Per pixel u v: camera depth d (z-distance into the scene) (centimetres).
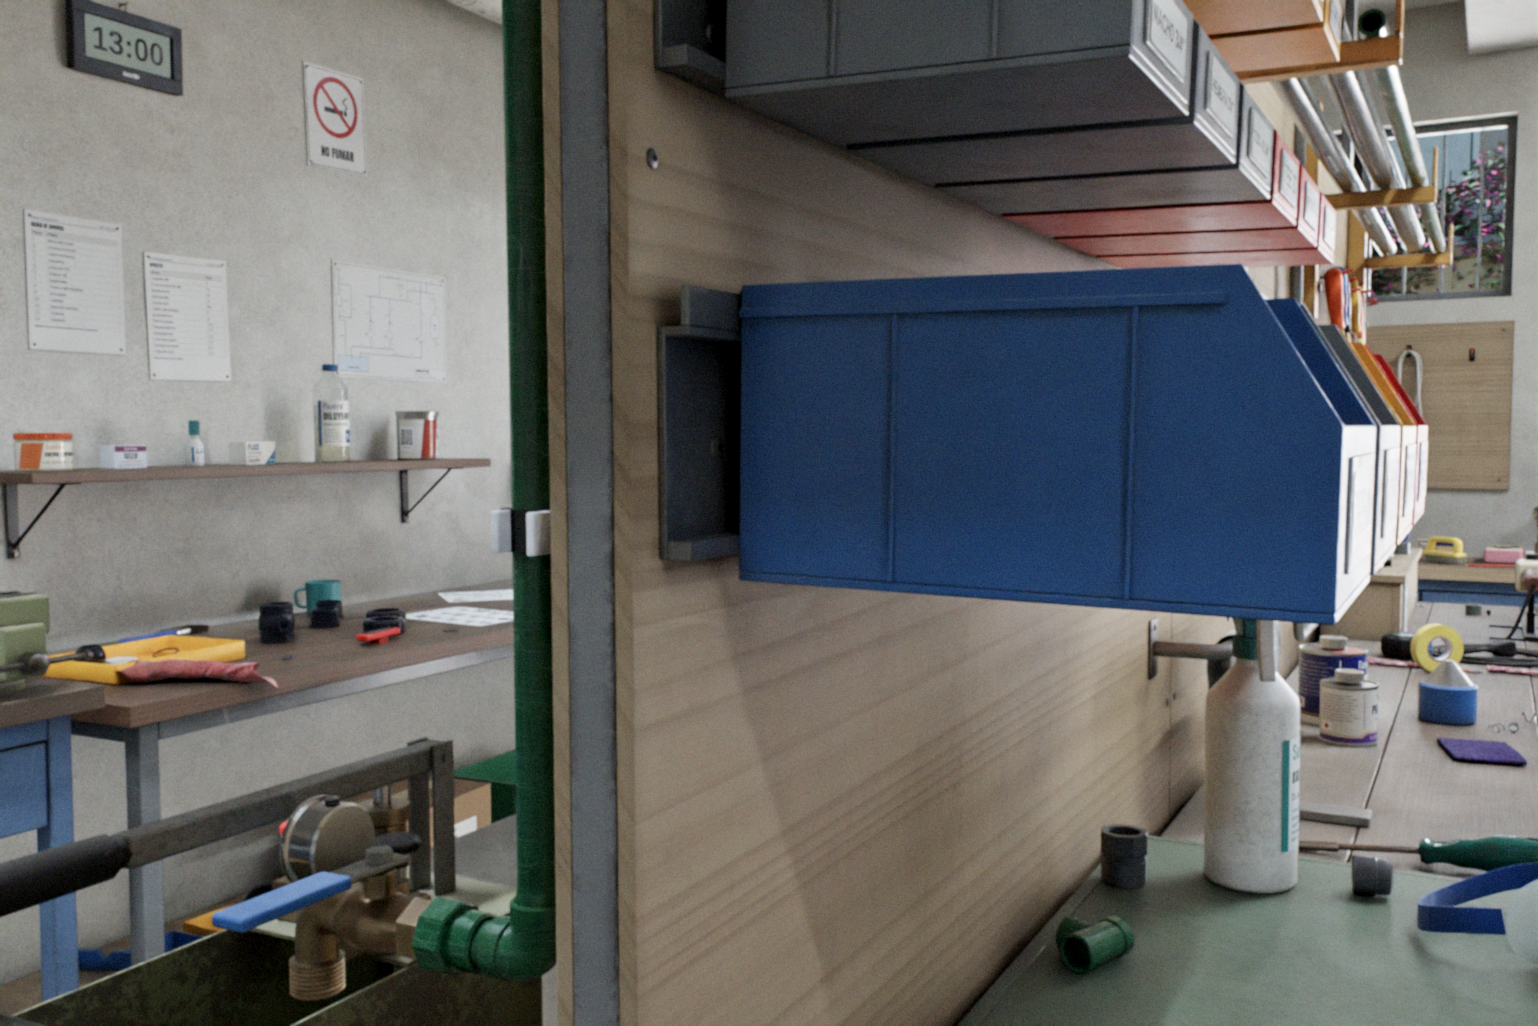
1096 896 107.8
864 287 54.0
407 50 365.6
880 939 76.2
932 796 82.9
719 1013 60.1
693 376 56.0
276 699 249.9
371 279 355.4
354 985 122.7
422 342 372.8
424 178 372.4
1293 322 60.1
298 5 332.4
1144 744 135.0
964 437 52.4
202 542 311.2
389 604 347.5
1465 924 95.0
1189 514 48.6
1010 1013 86.4
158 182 298.9
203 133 308.9
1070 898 107.3
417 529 373.2
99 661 251.2
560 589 54.8
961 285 52.1
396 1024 101.0
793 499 56.1
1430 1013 86.5
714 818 59.3
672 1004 56.6
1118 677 124.7
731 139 59.1
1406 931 100.4
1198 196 77.4
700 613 57.8
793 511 56.1
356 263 350.6
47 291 276.5
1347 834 137.4
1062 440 50.6
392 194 361.8
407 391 368.5
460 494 388.5
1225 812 108.8
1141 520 49.4
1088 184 74.2
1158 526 49.1
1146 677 135.1
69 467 265.2
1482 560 447.1
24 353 272.8
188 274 305.8
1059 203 80.9
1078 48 48.6
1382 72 145.4
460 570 389.3
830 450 55.1
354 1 348.5
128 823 227.3
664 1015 56.0
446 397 382.3
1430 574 424.5
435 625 309.3
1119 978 91.8
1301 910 104.7
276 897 58.8
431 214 375.2
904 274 76.9
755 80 54.7
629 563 53.1
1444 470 461.5
